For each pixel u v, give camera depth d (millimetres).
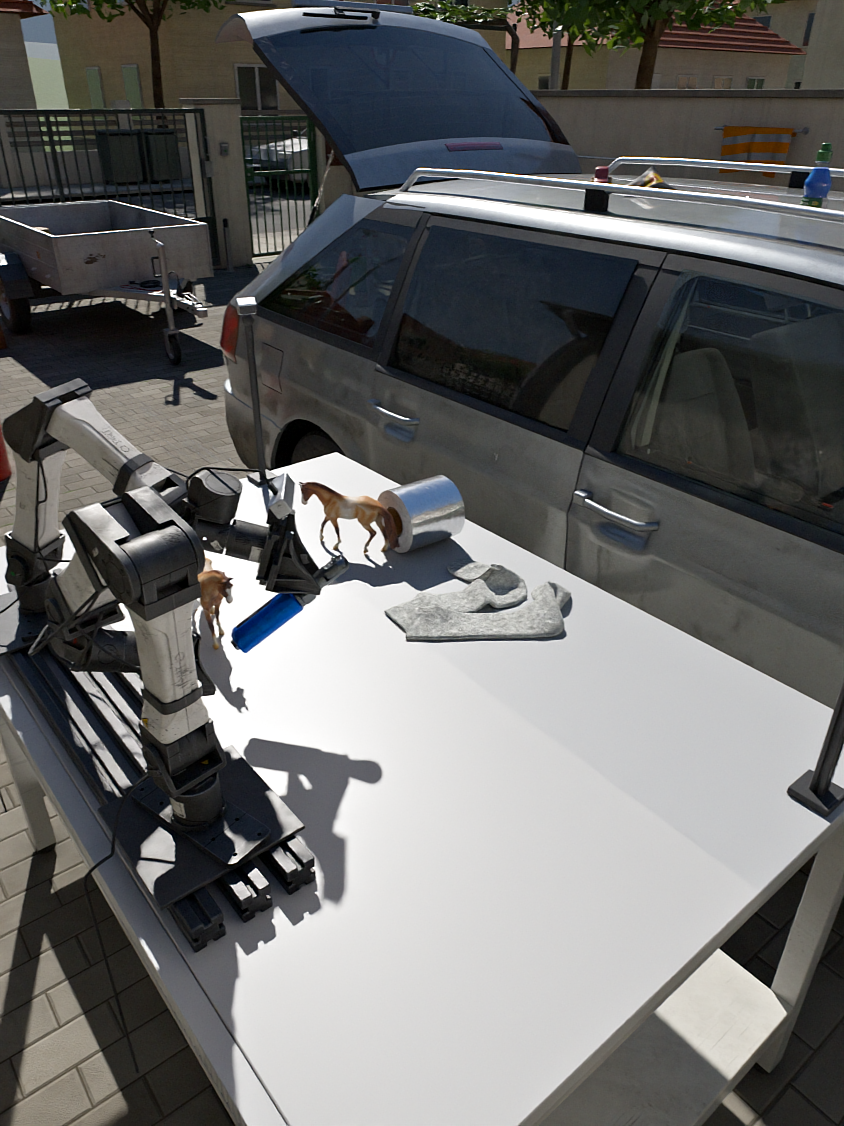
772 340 2603
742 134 5926
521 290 3148
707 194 1942
